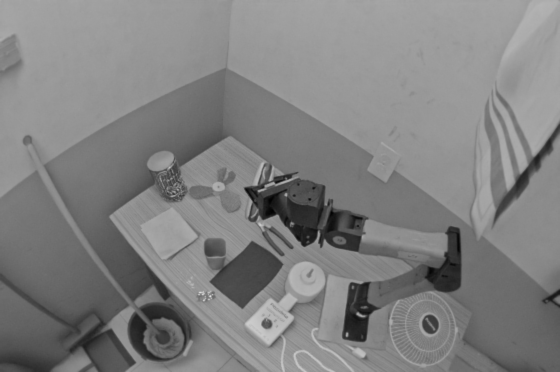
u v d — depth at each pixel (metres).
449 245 0.507
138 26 0.654
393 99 0.718
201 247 0.914
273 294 0.856
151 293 1.526
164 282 0.818
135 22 0.638
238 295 0.835
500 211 0.199
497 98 0.266
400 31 0.600
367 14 0.626
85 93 0.646
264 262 0.918
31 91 0.500
